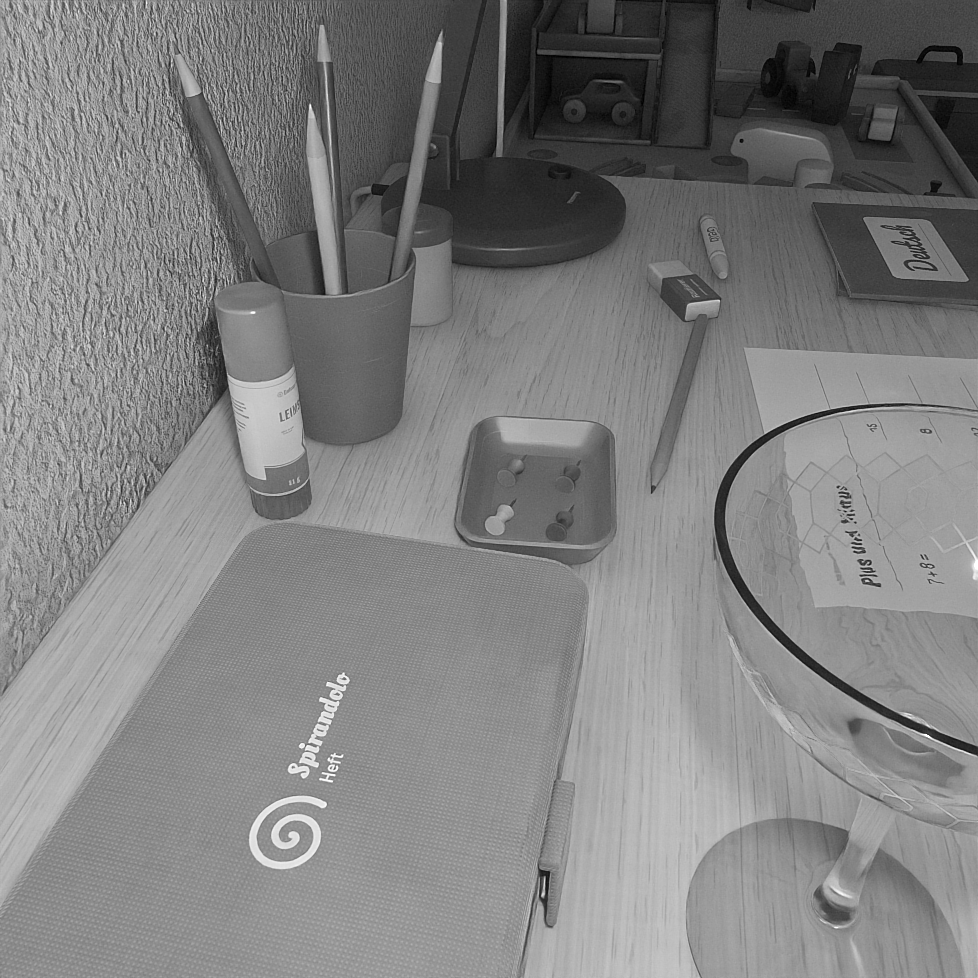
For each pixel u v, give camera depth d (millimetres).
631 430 456
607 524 374
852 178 1219
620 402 476
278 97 560
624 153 1325
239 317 341
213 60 473
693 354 502
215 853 236
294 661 287
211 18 466
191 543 388
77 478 392
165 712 271
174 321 461
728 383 491
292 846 238
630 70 1452
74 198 369
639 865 276
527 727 268
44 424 365
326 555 325
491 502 403
